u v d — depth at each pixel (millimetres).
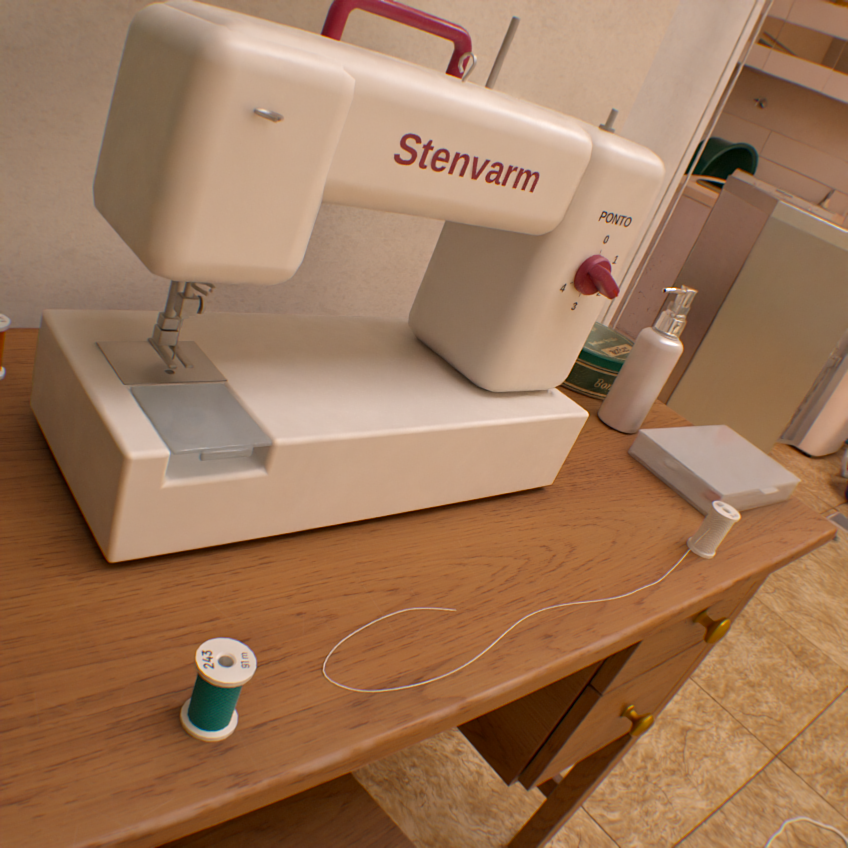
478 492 592
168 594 410
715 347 2125
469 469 565
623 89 891
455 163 423
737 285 2038
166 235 348
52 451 467
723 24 924
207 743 336
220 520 437
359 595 465
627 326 3790
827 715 1714
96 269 638
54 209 584
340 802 651
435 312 601
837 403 3207
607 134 503
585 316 583
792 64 3446
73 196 587
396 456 502
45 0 484
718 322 2091
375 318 649
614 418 832
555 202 493
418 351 616
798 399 2174
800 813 1395
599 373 883
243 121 331
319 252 774
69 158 567
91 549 418
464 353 581
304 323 589
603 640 505
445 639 456
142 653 368
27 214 572
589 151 488
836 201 3618
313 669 400
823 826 1371
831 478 3227
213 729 338
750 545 702
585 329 594
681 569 621
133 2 522
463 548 546
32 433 488
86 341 452
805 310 2050
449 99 398
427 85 389
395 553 514
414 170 410
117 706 336
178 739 332
